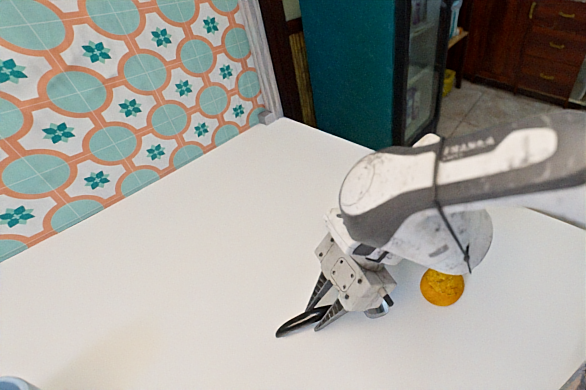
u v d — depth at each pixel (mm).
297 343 490
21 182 537
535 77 2962
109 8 553
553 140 227
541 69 2902
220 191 701
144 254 577
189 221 637
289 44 1648
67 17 518
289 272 575
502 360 498
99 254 571
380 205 292
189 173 733
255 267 576
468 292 578
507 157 240
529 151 233
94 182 614
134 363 456
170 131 699
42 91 521
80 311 501
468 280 595
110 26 561
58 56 523
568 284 607
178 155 731
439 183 267
